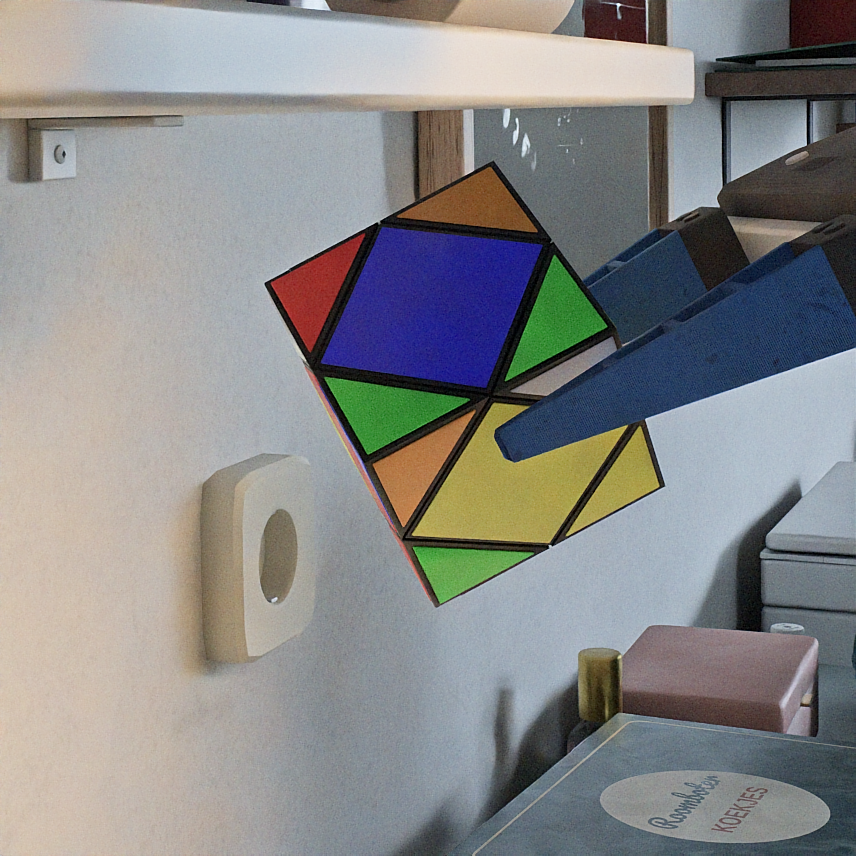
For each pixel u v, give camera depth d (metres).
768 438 1.998
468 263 0.419
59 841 0.738
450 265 0.420
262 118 0.895
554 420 0.389
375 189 1.021
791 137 2.100
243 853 0.884
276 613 0.869
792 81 1.688
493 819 1.035
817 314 0.378
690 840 1.000
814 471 2.250
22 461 0.712
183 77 0.354
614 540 1.458
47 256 0.727
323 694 0.965
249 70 0.379
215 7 0.366
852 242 0.376
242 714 0.881
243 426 0.880
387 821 1.044
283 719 0.922
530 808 1.051
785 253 0.395
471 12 0.603
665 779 1.092
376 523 1.026
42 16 0.310
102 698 0.767
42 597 0.726
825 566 1.798
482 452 0.405
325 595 0.966
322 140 0.958
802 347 0.379
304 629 0.943
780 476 2.060
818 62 1.694
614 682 1.244
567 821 1.030
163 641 0.812
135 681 0.791
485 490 0.414
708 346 0.382
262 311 0.897
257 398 0.893
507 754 1.230
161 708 0.811
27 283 0.714
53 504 0.732
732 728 1.179
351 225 0.992
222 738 0.863
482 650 1.184
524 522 0.425
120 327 0.777
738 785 1.080
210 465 0.850
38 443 0.722
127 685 0.785
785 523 1.860
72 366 0.744
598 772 1.106
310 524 0.902
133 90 0.337
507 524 0.424
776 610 1.820
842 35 2.058
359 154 1.001
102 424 0.765
